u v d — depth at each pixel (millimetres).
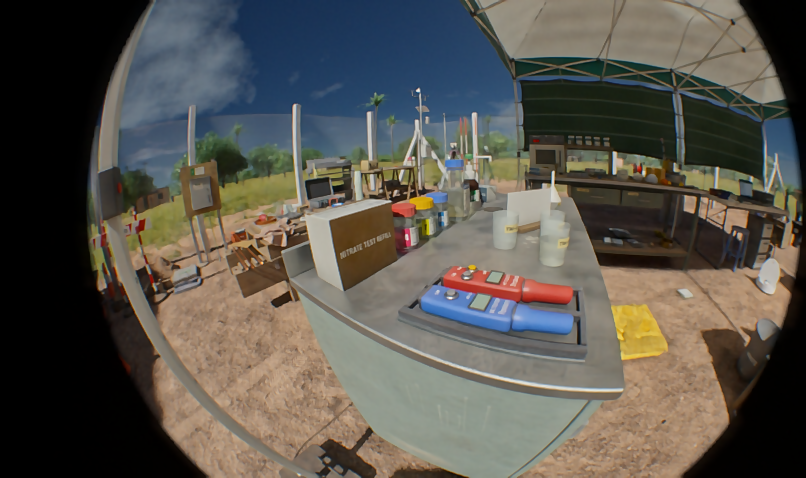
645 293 1141
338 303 262
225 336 772
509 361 168
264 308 1183
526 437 164
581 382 124
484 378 158
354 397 379
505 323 191
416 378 217
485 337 187
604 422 412
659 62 1357
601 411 472
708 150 1259
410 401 246
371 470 339
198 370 410
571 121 2168
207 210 1650
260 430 330
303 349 912
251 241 1470
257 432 312
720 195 968
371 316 242
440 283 301
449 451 267
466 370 166
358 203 367
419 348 193
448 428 229
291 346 908
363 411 398
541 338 185
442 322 213
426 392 218
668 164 1452
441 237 514
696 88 1162
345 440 450
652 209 3415
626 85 1733
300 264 331
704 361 344
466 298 229
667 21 800
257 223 1443
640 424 305
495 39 1593
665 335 695
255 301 1234
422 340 205
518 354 172
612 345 152
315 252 308
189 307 834
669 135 1572
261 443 151
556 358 155
